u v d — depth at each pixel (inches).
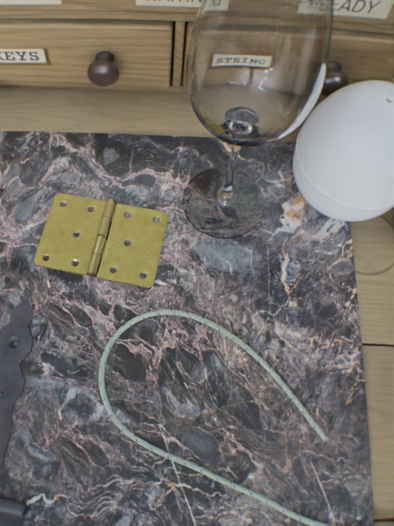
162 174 18.26
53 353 15.97
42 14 16.62
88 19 16.85
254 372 15.65
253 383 15.53
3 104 19.72
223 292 16.61
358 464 14.61
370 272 16.92
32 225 17.61
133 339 16.09
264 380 15.56
